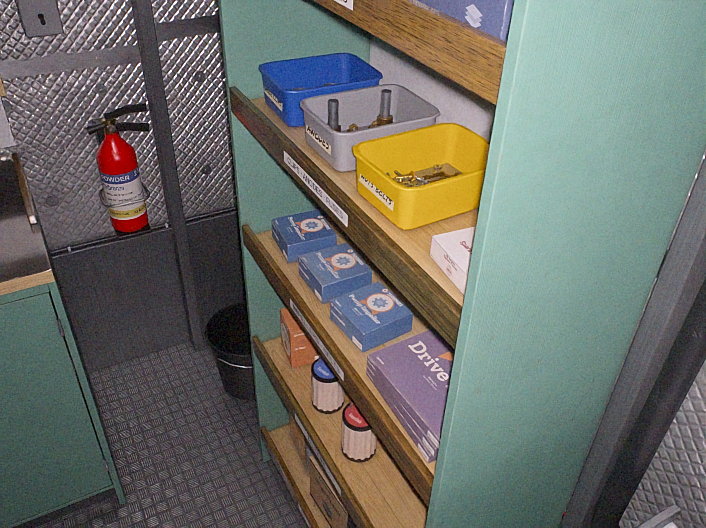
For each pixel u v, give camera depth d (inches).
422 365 44.35
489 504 41.80
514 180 25.50
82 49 68.91
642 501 44.91
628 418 41.30
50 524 73.75
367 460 57.78
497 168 24.69
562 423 40.53
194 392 90.40
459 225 38.96
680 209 33.22
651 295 36.68
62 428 65.50
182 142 80.28
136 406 88.04
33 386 61.04
